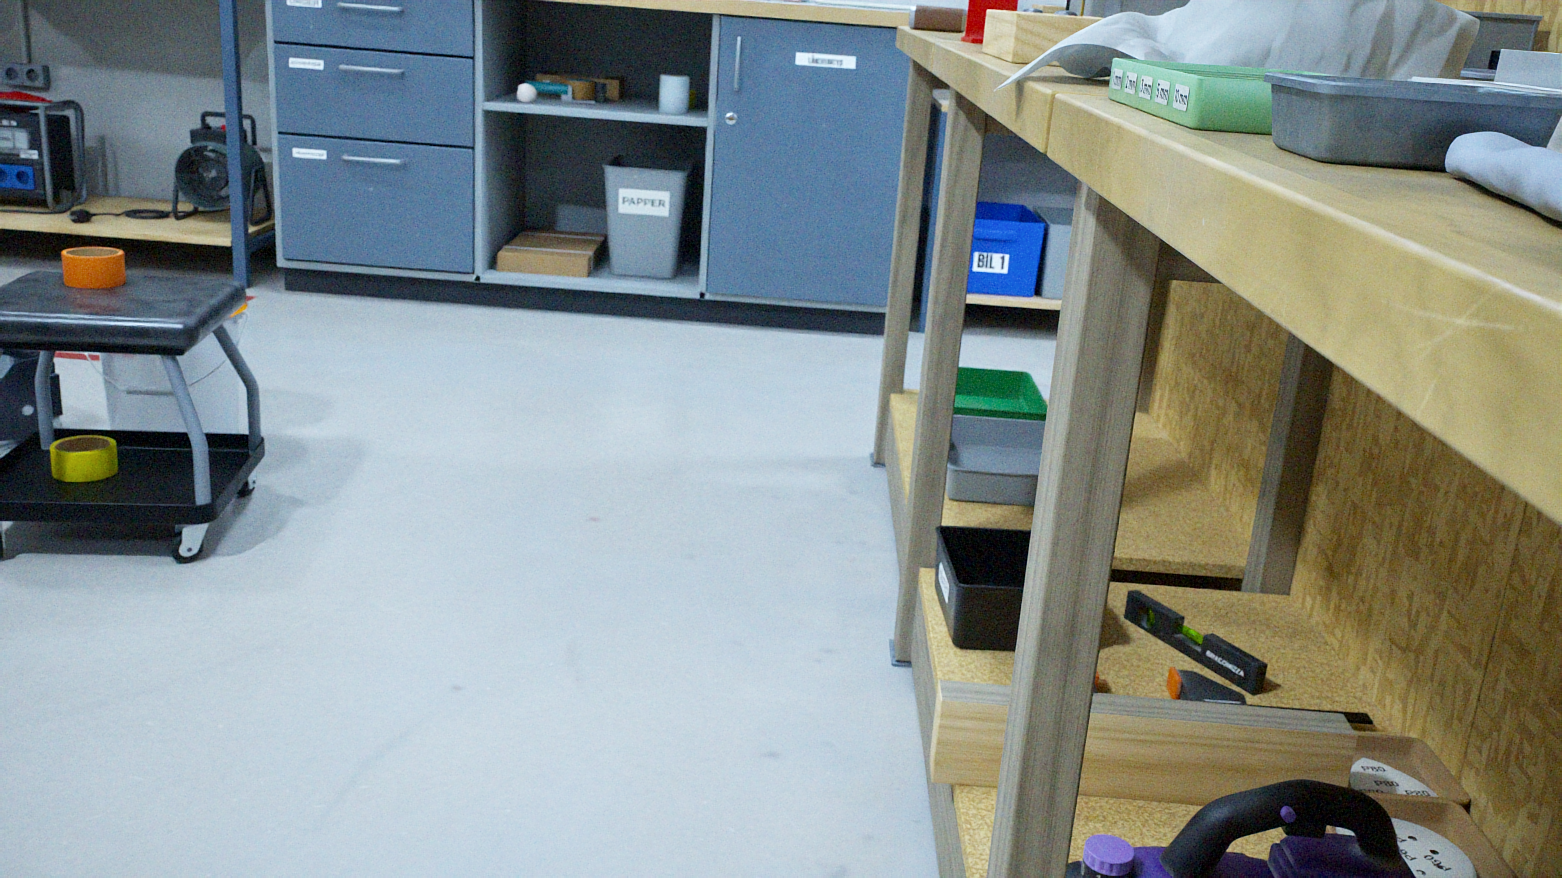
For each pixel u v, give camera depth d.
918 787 1.730
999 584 1.923
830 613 2.197
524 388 3.266
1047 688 0.962
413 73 3.783
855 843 1.606
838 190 3.849
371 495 2.542
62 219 4.082
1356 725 1.630
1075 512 0.923
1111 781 1.433
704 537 2.462
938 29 2.449
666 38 4.335
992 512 2.226
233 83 3.850
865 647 2.091
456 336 3.681
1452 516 1.529
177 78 4.428
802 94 3.774
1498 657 1.412
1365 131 0.522
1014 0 1.873
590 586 2.230
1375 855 1.178
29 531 2.284
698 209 4.492
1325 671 1.761
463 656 1.973
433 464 2.724
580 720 1.826
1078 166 0.769
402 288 4.029
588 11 4.317
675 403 3.237
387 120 3.823
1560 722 1.295
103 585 2.112
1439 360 0.321
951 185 1.832
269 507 2.453
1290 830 1.181
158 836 1.529
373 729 1.770
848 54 3.741
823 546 2.462
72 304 2.132
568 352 3.607
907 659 2.039
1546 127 0.519
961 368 2.866
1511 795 1.370
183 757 1.680
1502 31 1.396
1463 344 0.310
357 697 1.844
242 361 2.418
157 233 3.990
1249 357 2.248
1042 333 4.216
